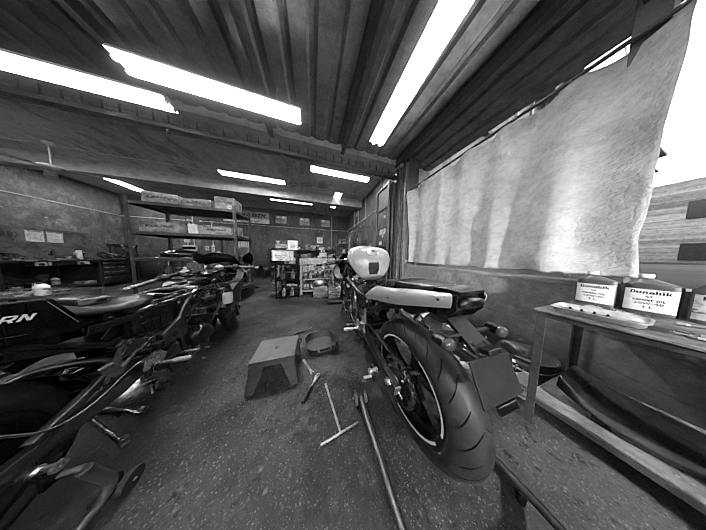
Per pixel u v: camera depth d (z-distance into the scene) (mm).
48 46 1098
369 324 990
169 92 1418
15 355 454
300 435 641
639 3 692
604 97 769
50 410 444
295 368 902
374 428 670
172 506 457
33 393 414
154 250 4489
